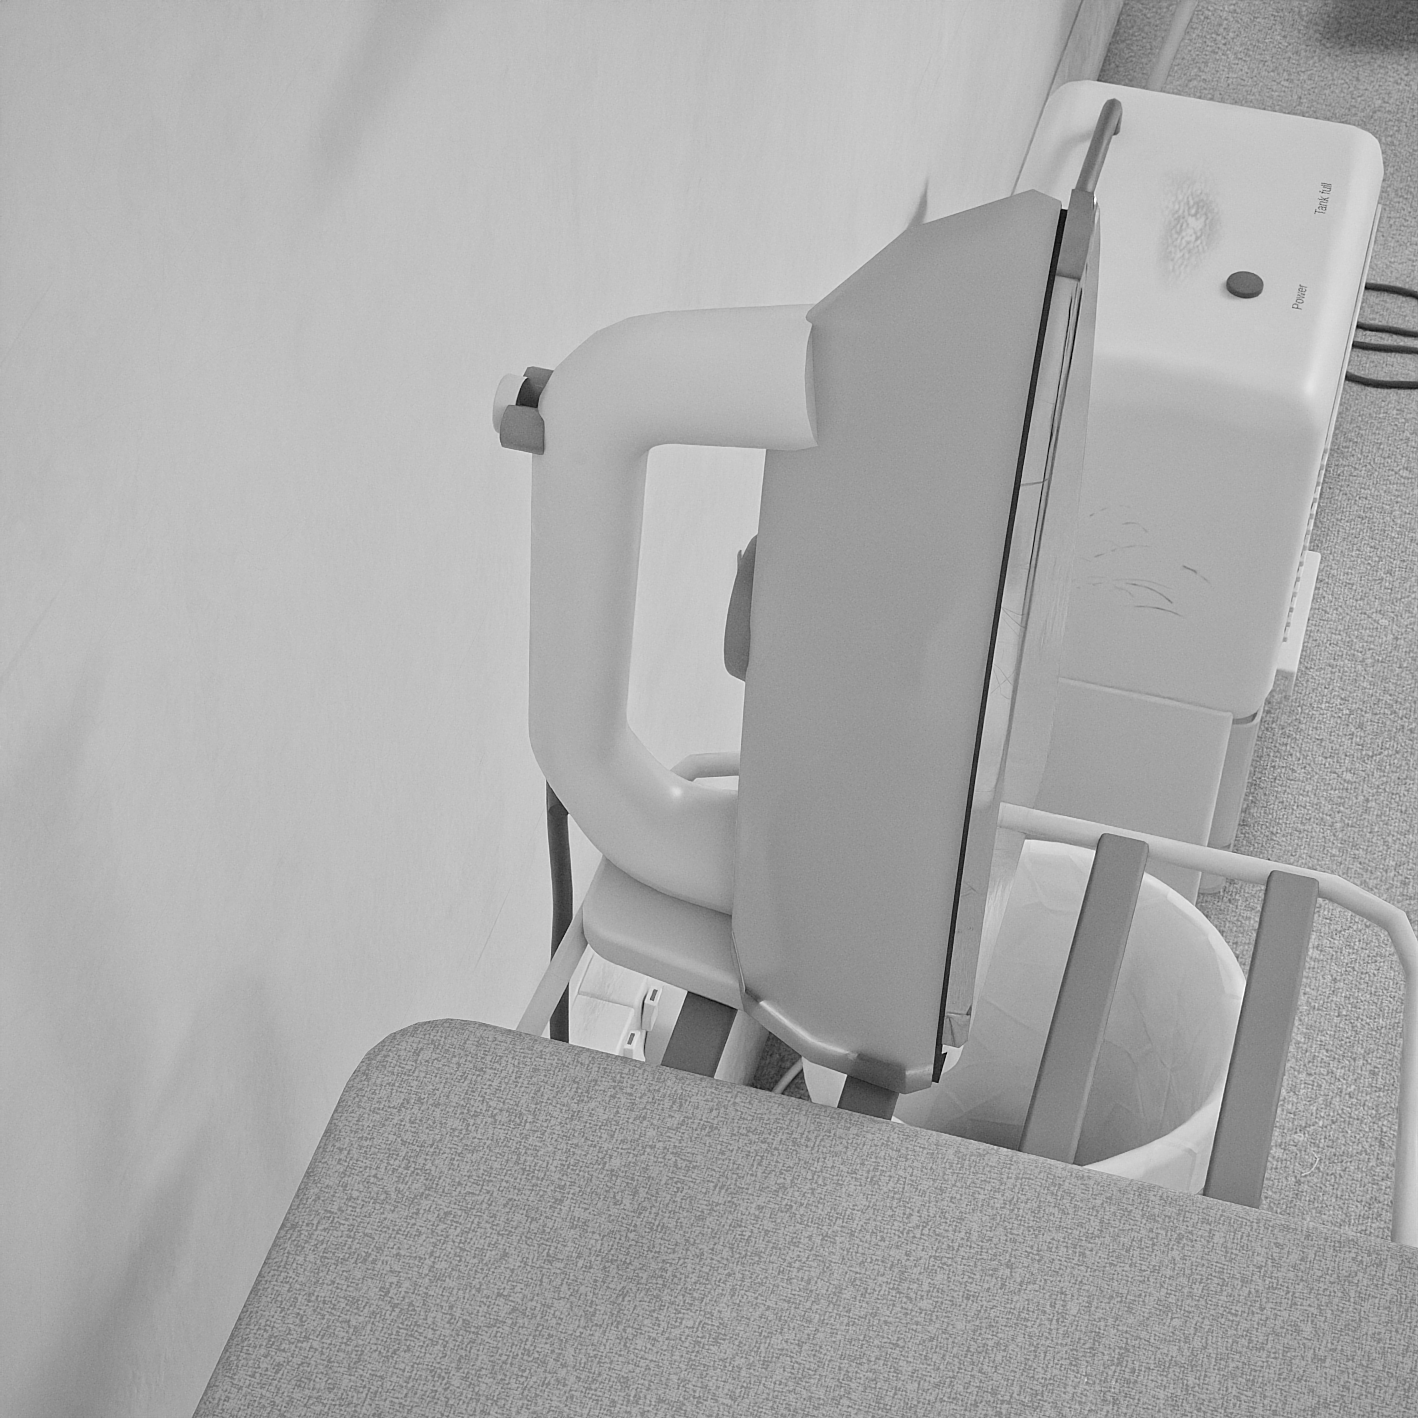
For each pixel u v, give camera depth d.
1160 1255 0.794
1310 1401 0.764
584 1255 0.792
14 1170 0.758
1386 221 2.564
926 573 0.729
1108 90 1.876
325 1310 0.779
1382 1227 1.844
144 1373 0.892
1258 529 1.734
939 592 0.730
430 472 0.983
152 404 0.740
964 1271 0.790
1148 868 1.969
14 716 0.699
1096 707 1.876
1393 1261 0.794
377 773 0.997
